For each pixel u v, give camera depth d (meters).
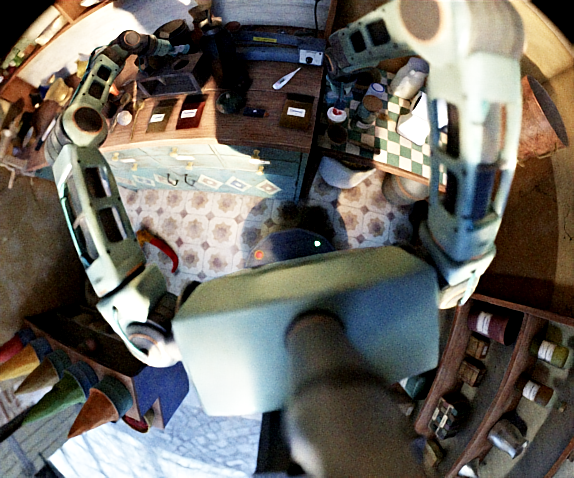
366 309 0.230
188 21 0.368
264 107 0.487
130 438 1.509
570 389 0.205
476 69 0.067
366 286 0.228
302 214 1.345
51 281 0.954
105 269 0.216
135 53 0.247
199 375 0.232
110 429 1.496
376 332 0.233
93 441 1.526
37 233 0.768
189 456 1.537
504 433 0.316
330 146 0.640
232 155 0.673
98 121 0.185
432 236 0.245
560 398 0.229
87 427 0.453
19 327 0.631
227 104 0.441
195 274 1.361
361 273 0.237
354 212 1.353
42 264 0.852
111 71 0.196
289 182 0.912
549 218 0.376
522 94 0.209
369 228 1.367
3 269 0.501
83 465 1.613
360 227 1.365
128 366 1.025
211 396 0.235
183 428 1.494
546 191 0.373
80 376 0.622
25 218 0.635
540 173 0.384
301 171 0.762
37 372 0.486
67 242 1.081
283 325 0.228
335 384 0.096
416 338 0.236
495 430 0.369
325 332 0.167
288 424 0.098
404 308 0.231
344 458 0.053
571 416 0.160
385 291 0.228
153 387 0.916
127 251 0.249
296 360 0.146
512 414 0.392
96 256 0.223
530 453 0.239
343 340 0.155
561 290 0.328
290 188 1.001
